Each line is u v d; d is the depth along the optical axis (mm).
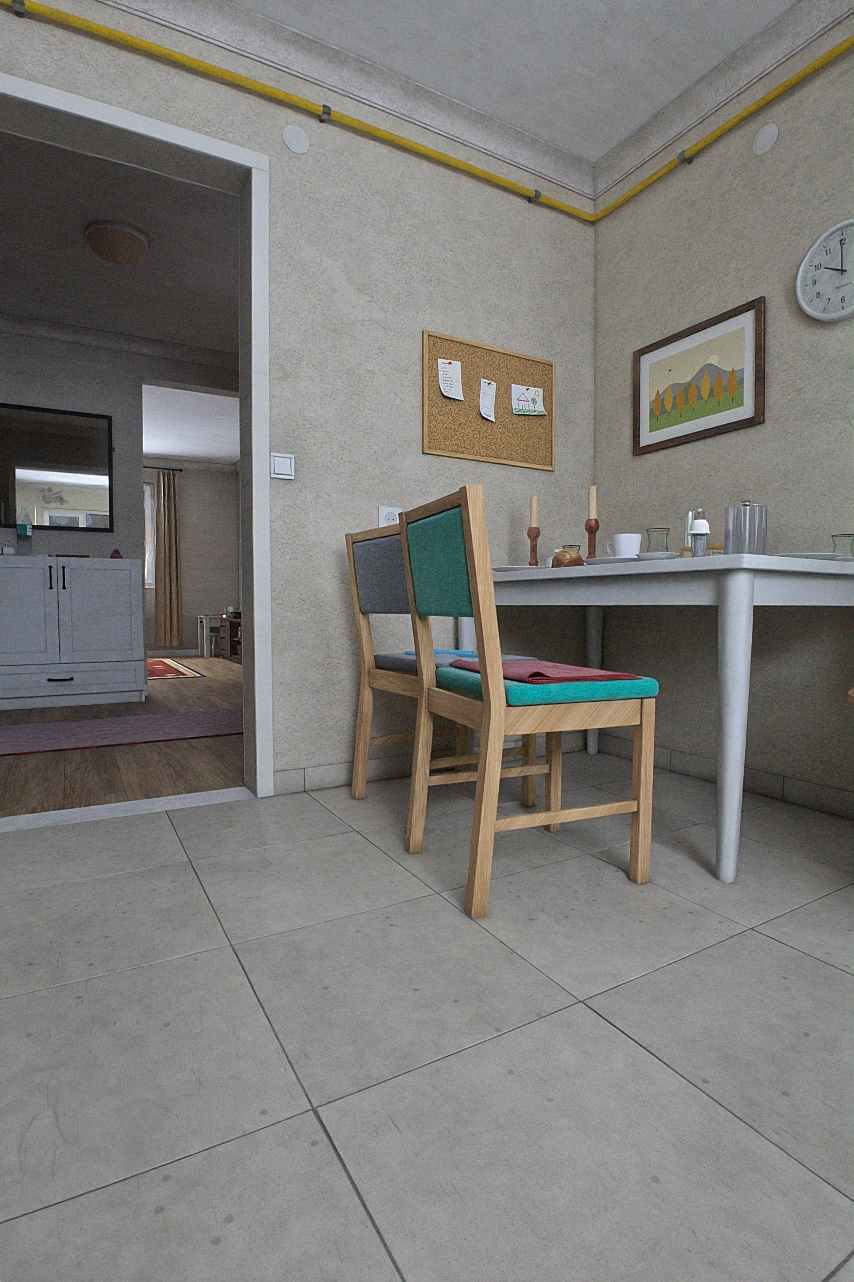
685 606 2377
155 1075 835
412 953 1151
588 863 1559
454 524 1299
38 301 3739
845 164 1808
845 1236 599
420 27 1941
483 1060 871
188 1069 848
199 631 8151
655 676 2510
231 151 1939
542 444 2609
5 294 3638
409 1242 607
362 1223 627
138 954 1137
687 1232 612
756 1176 675
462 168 2321
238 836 1742
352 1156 711
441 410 2365
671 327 2384
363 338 2209
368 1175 685
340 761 2249
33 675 3870
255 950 1157
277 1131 745
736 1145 718
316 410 2139
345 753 2257
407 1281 569
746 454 2138
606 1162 700
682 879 1460
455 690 1649
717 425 2222
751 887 1411
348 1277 572
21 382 4025
